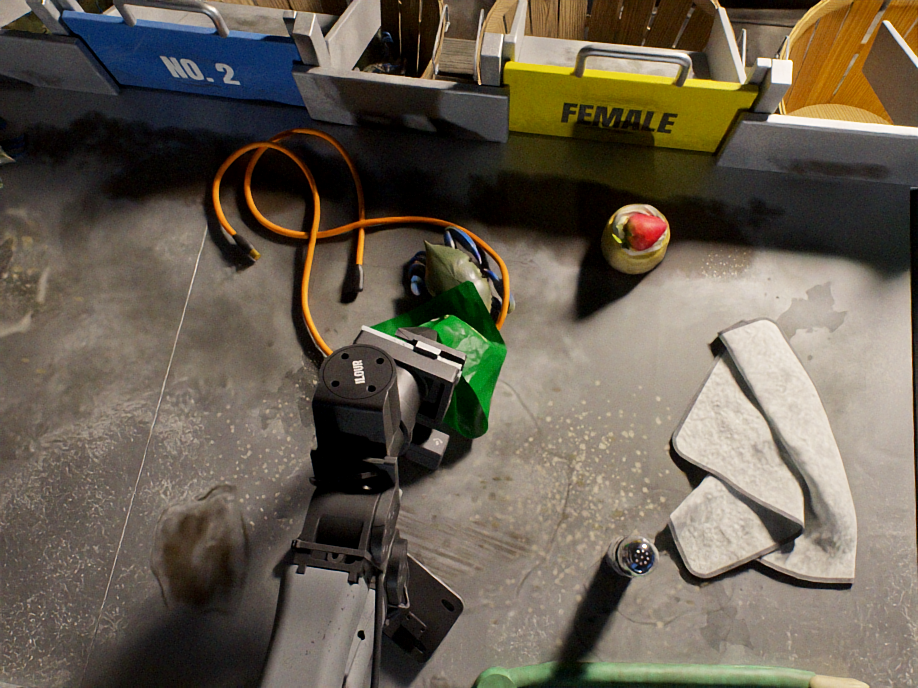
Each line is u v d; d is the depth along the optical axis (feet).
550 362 2.782
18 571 2.636
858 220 2.899
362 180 3.024
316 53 2.736
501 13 4.403
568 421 2.715
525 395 2.749
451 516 2.635
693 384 2.738
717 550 2.554
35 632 2.577
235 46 2.792
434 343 2.202
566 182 2.988
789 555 2.547
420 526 2.629
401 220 2.939
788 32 6.425
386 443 1.851
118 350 2.853
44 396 2.812
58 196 3.048
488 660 2.500
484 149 3.045
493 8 4.333
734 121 2.777
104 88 3.120
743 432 2.637
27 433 2.774
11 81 3.187
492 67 2.652
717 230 2.907
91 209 3.027
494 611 2.542
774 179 2.961
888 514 2.591
